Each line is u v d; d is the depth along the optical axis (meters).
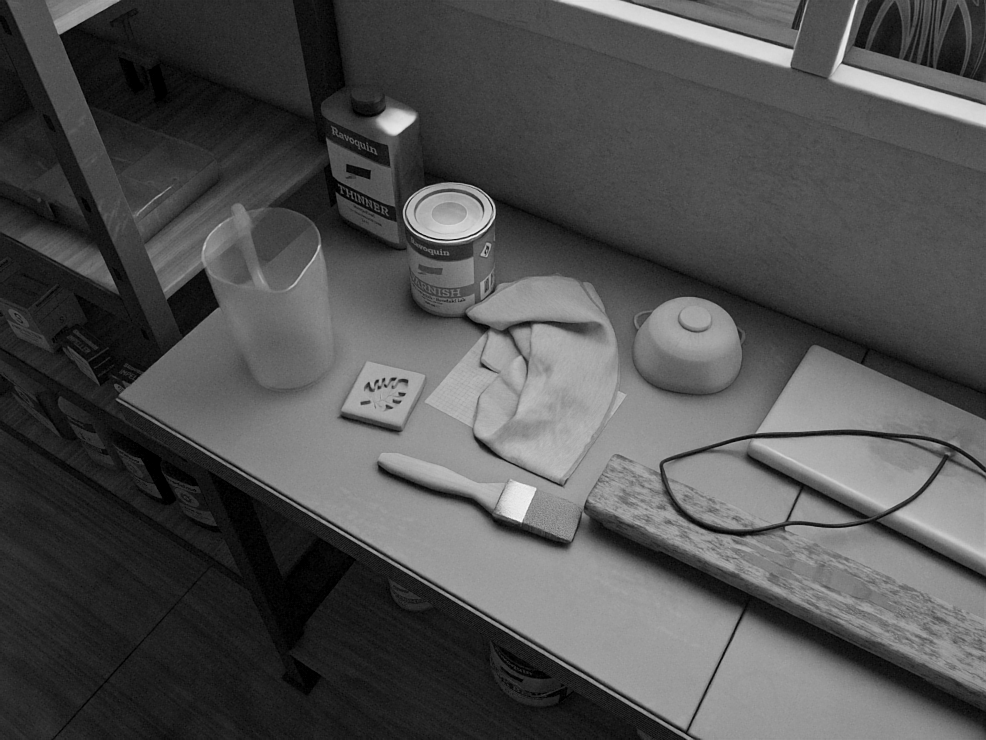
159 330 1.072
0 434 1.987
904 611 0.761
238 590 1.738
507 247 1.112
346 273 1.085
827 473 0.866
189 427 0.938
